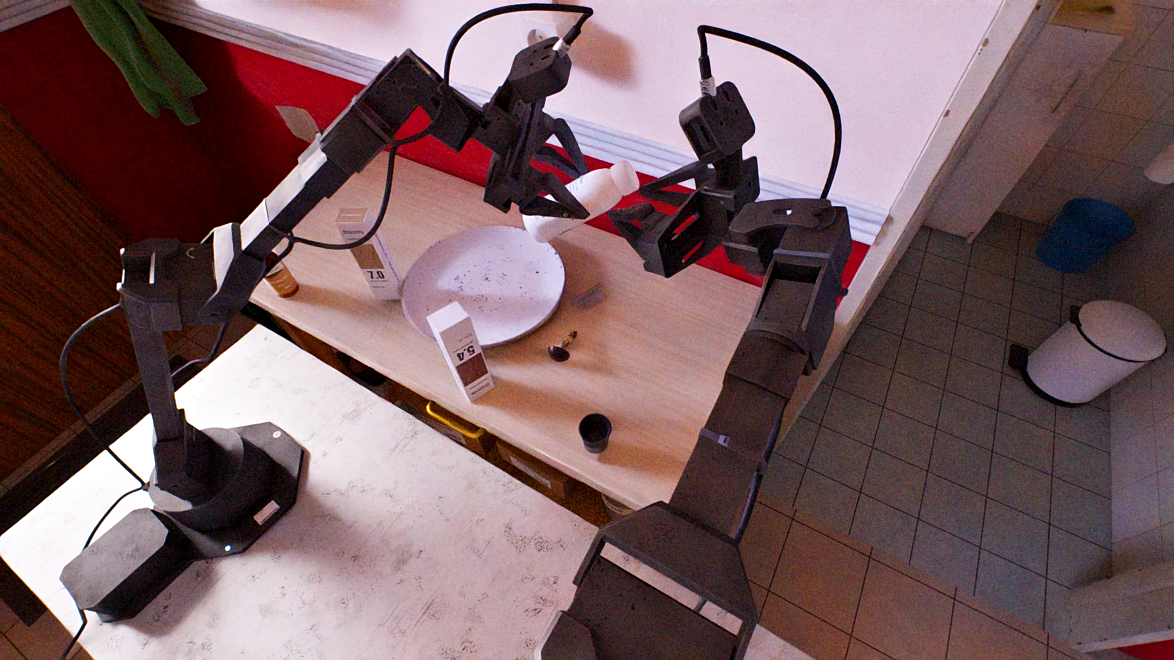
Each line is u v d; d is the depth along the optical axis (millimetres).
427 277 882
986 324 1769
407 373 784
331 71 1036
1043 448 1503
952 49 529
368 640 669
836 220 384
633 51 701
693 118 392
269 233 511
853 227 715
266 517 758
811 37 584
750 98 668
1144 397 1452
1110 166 1812
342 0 899
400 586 706
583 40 727
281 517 766
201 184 1709
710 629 292
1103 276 1882
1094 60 1439
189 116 1265
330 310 861
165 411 611
